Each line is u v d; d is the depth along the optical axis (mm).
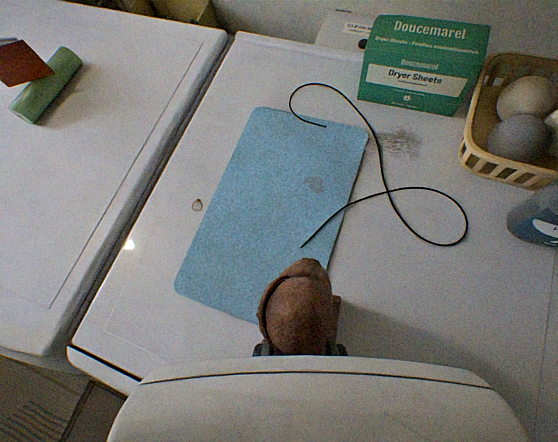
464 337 427
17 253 550
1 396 1427
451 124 539
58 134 633
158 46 684
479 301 440
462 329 430
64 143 623
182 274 502
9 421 1385
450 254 466
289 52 642
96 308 506
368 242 487
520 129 440
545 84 456
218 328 471
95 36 721
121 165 588
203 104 623
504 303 435
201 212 541
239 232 515
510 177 466
